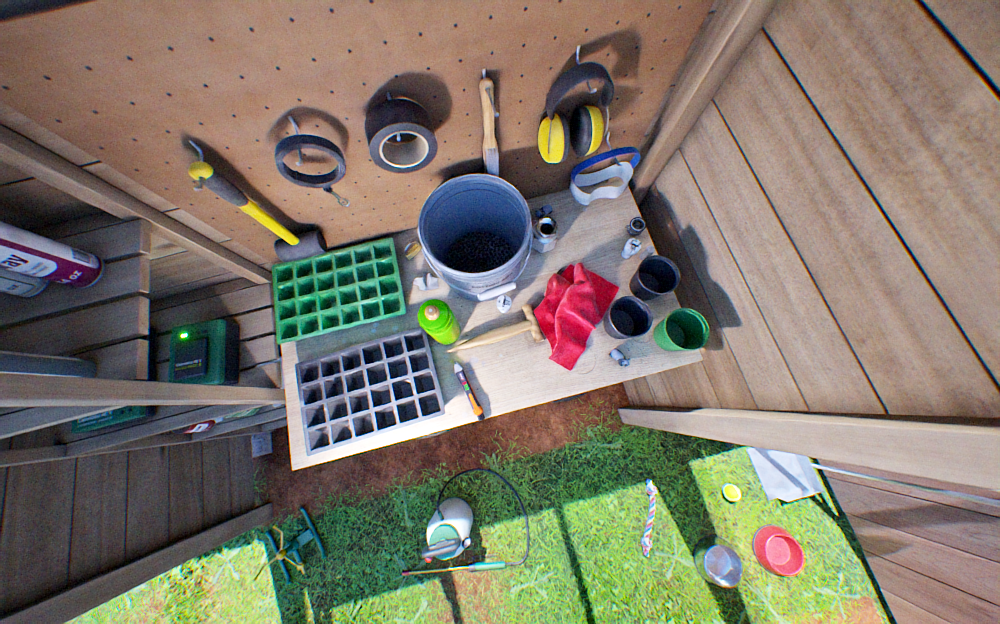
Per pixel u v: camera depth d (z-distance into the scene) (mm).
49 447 858
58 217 638
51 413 550
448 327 744
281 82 487
